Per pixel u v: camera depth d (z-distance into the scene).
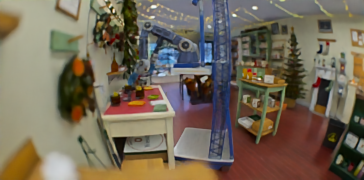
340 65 1.153
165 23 4.720
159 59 10.801
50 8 0.253
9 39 0.094
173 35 1.075
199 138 1.501
